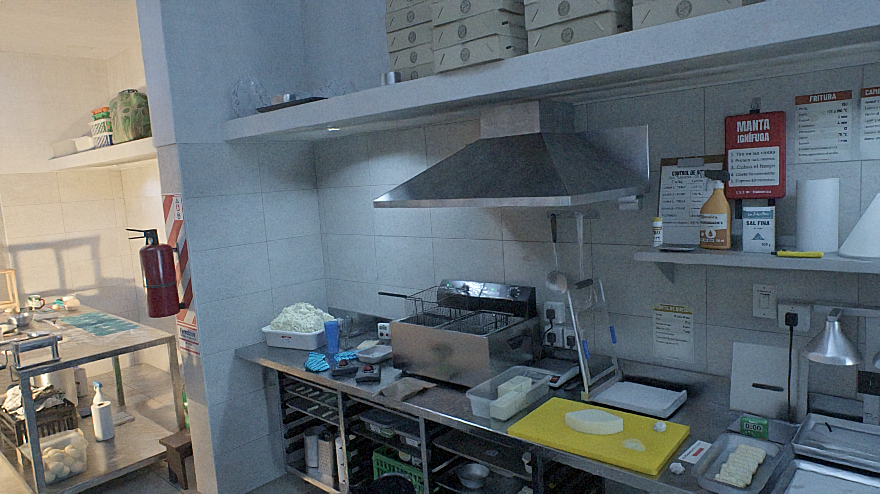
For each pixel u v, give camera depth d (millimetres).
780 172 1861
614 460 1724
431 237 3009
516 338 2426
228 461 3242
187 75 2993
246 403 3311
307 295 3591
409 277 3158
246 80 3234
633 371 2320
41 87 5262
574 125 2375
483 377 2320
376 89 2281
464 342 2361
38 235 5293
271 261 3399
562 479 2473
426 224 3019
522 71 1823
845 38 1349
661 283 2218
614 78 1752
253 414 3346
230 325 3224
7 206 5116
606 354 2415
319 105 2537
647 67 1585
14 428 3591
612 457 1731
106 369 5746
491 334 2323
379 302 3358
